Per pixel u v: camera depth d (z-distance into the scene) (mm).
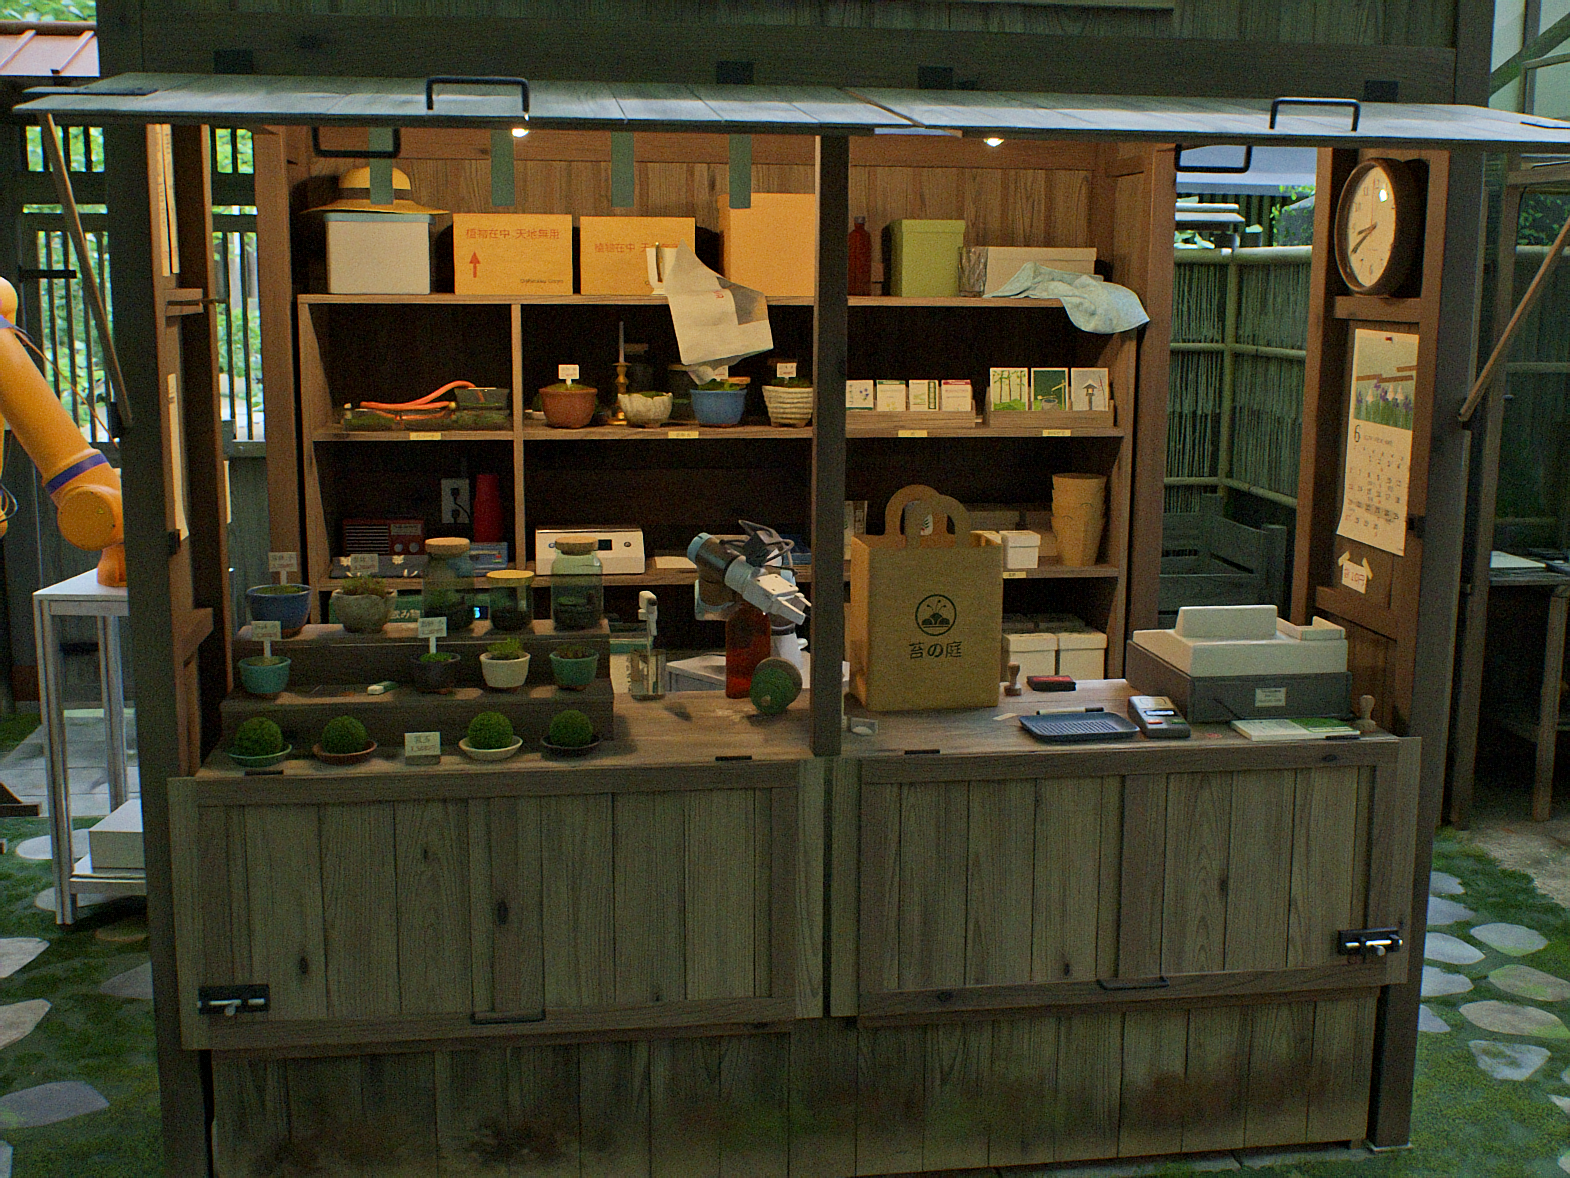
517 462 4302
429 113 2096
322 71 2665
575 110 2198
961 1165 3160
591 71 2724
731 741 3074
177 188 3095
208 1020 2879
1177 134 2236
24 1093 3468
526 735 3047
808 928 3010
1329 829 3130
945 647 3300
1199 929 3121
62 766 4247
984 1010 3091
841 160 2806
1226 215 6791
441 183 4619
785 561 4596
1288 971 3146
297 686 3098
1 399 4042
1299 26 2894
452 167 4611
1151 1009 3139
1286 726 3157
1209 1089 3207
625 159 2860
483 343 4709
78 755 5931
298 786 2834
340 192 4285
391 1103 2978
